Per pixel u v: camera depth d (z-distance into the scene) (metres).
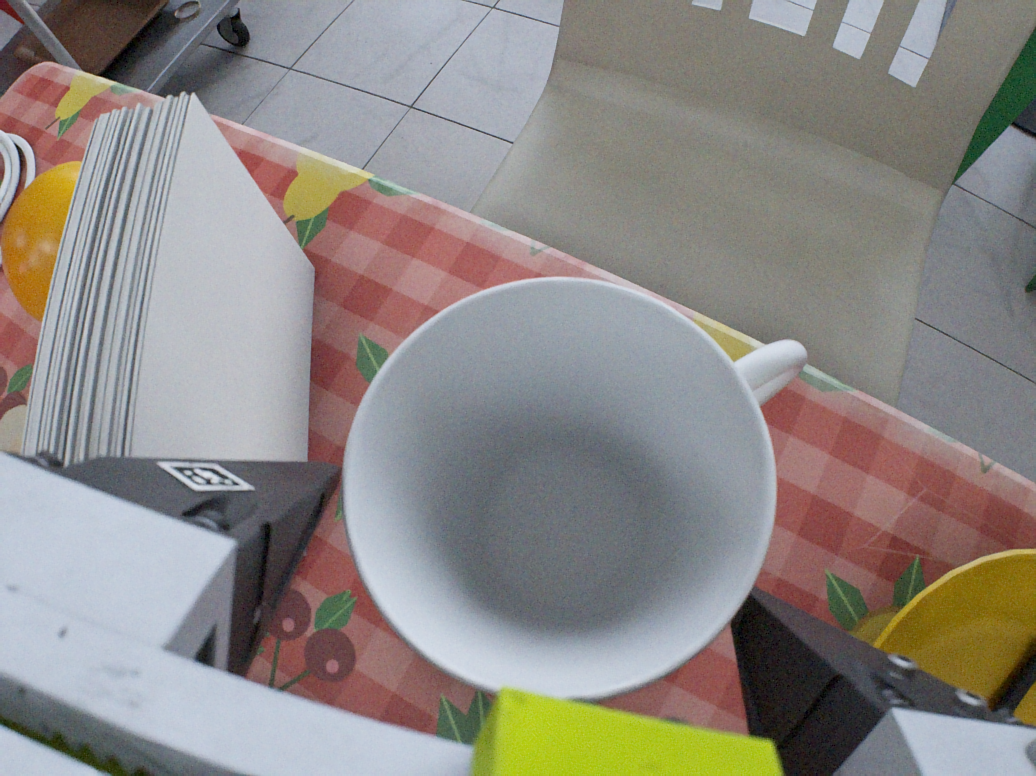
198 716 0.055
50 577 0.063
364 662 0.214
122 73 1.176
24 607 0.057
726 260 0.602
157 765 0.053
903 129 0.541
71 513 0.073
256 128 1.269
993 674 0.186
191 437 0.158
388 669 0.213
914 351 0.997
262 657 0.217
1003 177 1.087
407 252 0.262
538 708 0.056
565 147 0.655
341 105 1.264
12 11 1.386
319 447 0.240
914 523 0.211
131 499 0.083
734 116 0.630
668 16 0.566
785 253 0.600
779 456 0.223
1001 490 0.211
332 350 0.252
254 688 0.060
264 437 0.203
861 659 0.110
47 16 1.251
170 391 0.150
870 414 0.225
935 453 0.218
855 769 0.087
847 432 0.224
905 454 0.219
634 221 0.622
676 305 0.245
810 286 0.583
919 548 0.208
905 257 0.582
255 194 0.208
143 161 0.160
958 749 0.079
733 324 0.575
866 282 0.578
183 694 0.056
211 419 0.170
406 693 0.210
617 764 0.053
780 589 0.209
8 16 1.577
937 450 0.218
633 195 0.634
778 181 0.626
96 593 0.064
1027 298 1.006
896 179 0.588
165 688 0.056
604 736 0.055
